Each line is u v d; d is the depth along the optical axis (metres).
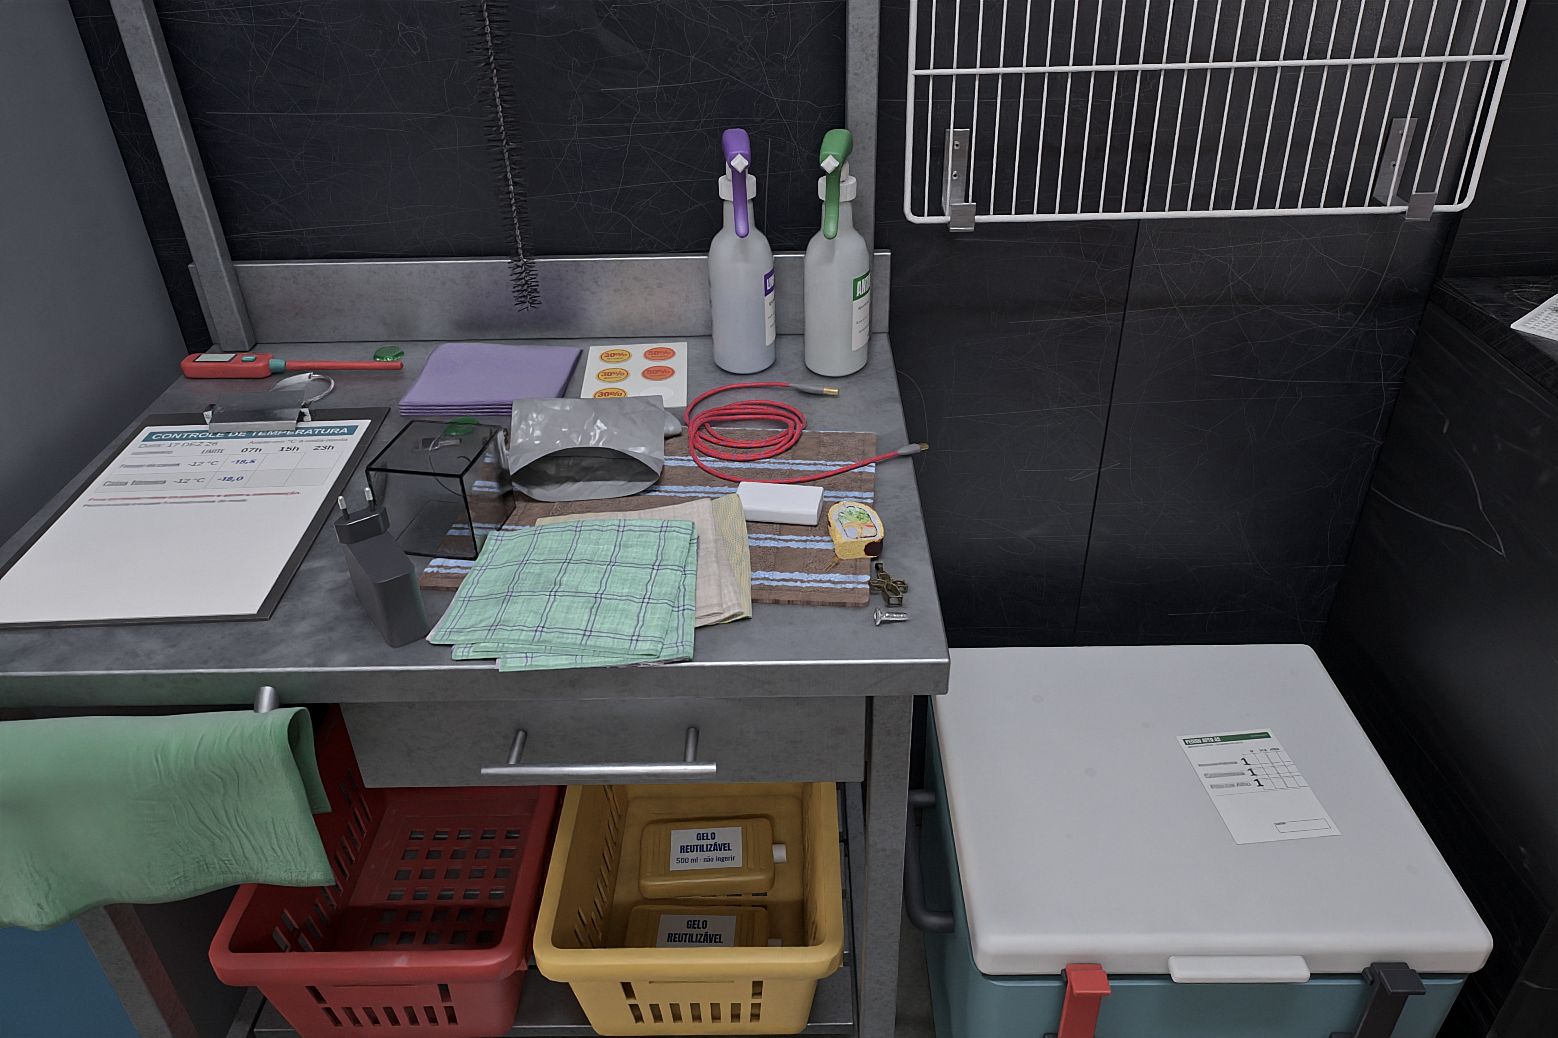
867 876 0.916
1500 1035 1.121
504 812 1.428
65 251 1.038
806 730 0.827
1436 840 1.202
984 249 1.180
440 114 1.108
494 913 1.305
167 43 1.075
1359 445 1.305
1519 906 1.067
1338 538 1.376
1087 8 1.053
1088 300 1.210
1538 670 1.033
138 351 1.149
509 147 1.125
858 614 0.796
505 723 0.825
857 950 1.254
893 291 1.205
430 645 0.777
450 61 1.082
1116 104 1.100
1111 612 1.440
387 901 1.317
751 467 0.965
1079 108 1.102
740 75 1.087
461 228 1.170
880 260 1.167
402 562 0.764
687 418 1.036
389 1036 1.174
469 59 1.003
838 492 0.928
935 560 1.397
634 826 1.404
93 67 1.087
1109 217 1.097
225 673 0.761
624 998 1.121
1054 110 1.103
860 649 0.763
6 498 0.956
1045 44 1.070
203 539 0.888
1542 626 1.026
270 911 1.157
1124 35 1.066
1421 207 1.078
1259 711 1.237
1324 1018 1.048
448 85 1.093
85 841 0.780
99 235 1.089
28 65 0.994
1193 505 1.351
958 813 1.129
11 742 0.748
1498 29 1.062
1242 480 1.332
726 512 0.875
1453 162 1.129
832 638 0.774
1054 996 1.033
